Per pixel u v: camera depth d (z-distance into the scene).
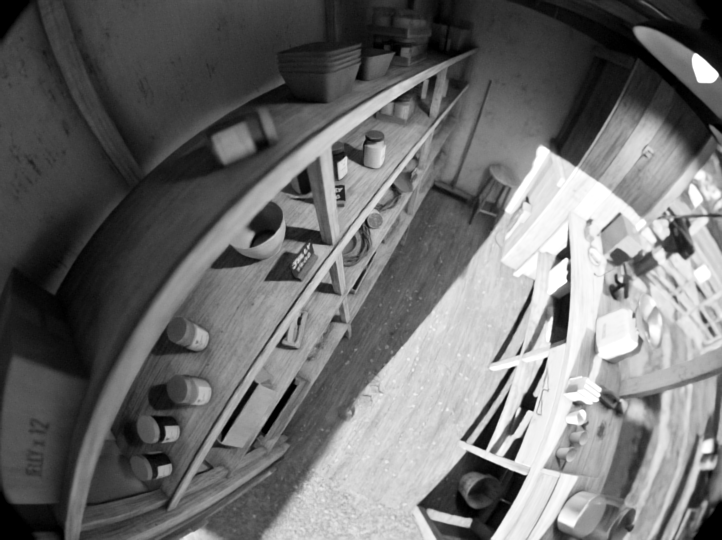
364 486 1.169
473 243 2.158
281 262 0.622
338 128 0.364
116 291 0.206
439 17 1.085
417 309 1.831
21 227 0.109
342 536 0.941
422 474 1.208
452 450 1.289
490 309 1.826
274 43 0.433
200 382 0.417
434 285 1.935
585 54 0.737
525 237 1.658
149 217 0.267
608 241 1.022
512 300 1.864
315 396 1.494
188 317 0.533
